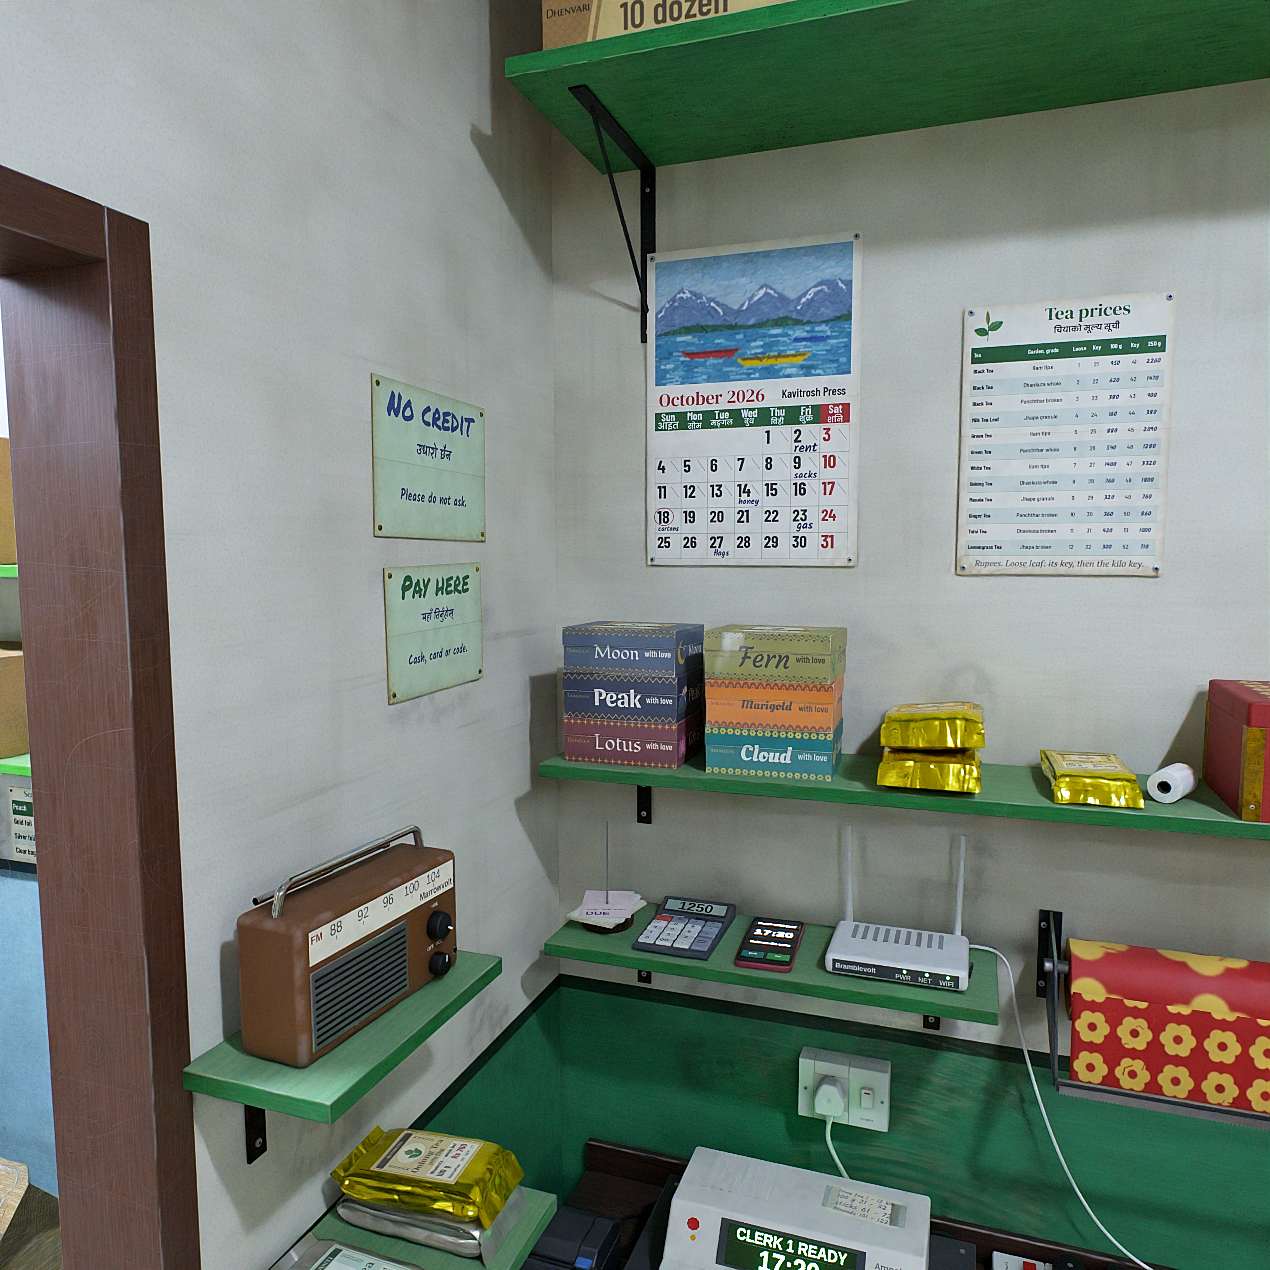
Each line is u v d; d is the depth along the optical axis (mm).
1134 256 1141
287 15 855
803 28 974
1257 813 975
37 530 729
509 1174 949
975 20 960
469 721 1205
